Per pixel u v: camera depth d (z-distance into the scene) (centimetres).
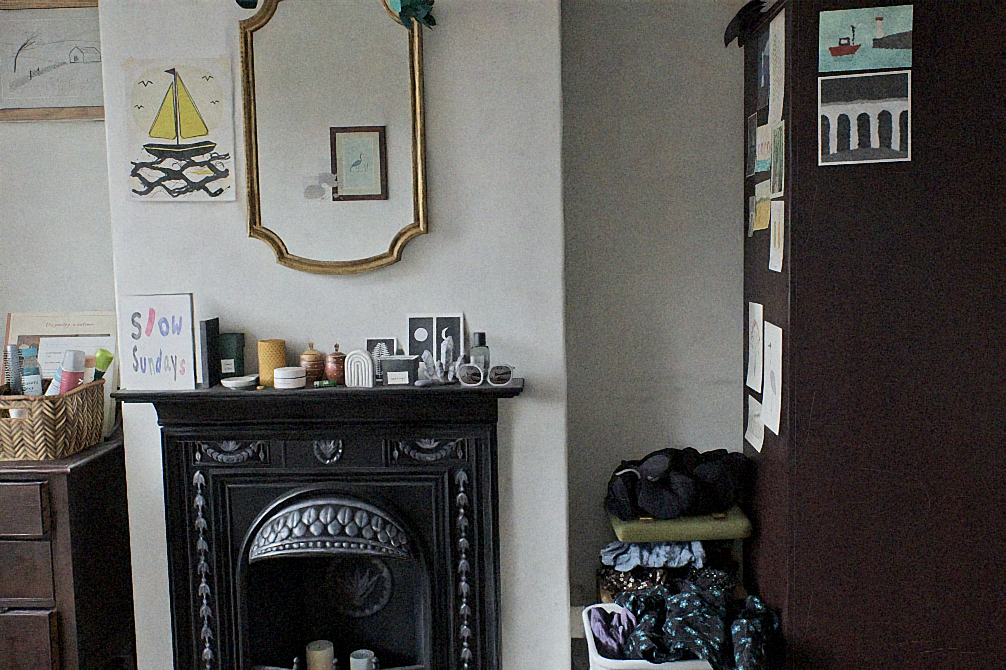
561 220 227.7
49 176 264.9
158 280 233.1
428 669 235.4
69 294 267.8
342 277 231.1
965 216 195.2
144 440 237.1
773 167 219.1
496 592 232.9
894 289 200.4
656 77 255.2
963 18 191.8
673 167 257.2
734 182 256.9
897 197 198.6
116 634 251.4
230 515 235.3
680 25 253.7
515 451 233.3
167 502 234.4
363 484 232.9
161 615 241.2
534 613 236.9
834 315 204.4
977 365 197.2
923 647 205.6
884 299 201.2
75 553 229.8
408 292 230.7
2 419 228.4
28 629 227.1
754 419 244.0
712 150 256.4
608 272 260.7
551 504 234.1
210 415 231.5
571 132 257.5
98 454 239.0
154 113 229.1
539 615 236.9
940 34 193.3
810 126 202.2
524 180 227.0
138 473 238.0
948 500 201.3
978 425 198.2
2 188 265.8
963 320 197.1
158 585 240.5
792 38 201.6
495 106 225.7
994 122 192.0
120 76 228.9
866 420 204.6
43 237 266.6
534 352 230.8
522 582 236.3
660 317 261.2
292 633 260.2
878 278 201.2
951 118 194.2
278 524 231.4
